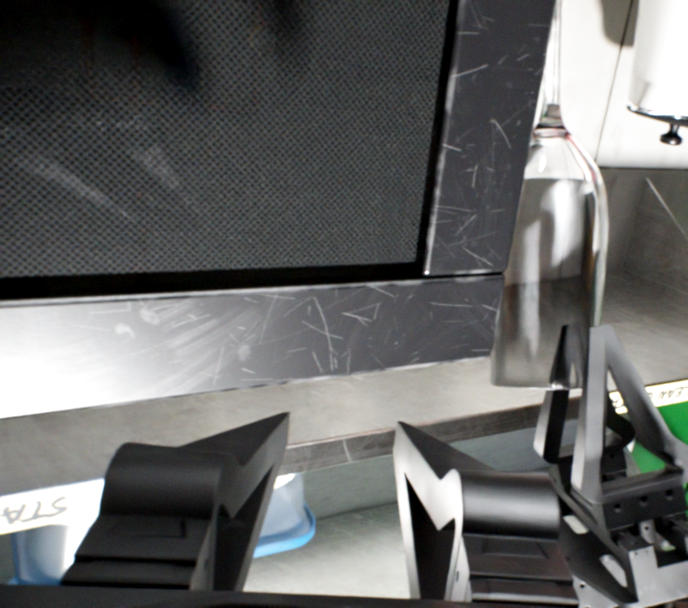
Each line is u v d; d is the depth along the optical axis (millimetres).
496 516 151
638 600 332
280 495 708
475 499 151
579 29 866
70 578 125
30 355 260
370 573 893
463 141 310
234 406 586
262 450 183
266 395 608
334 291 309
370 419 599
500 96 311
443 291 337
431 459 185
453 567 153
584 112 918
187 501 142
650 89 752
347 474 965
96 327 267
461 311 347
